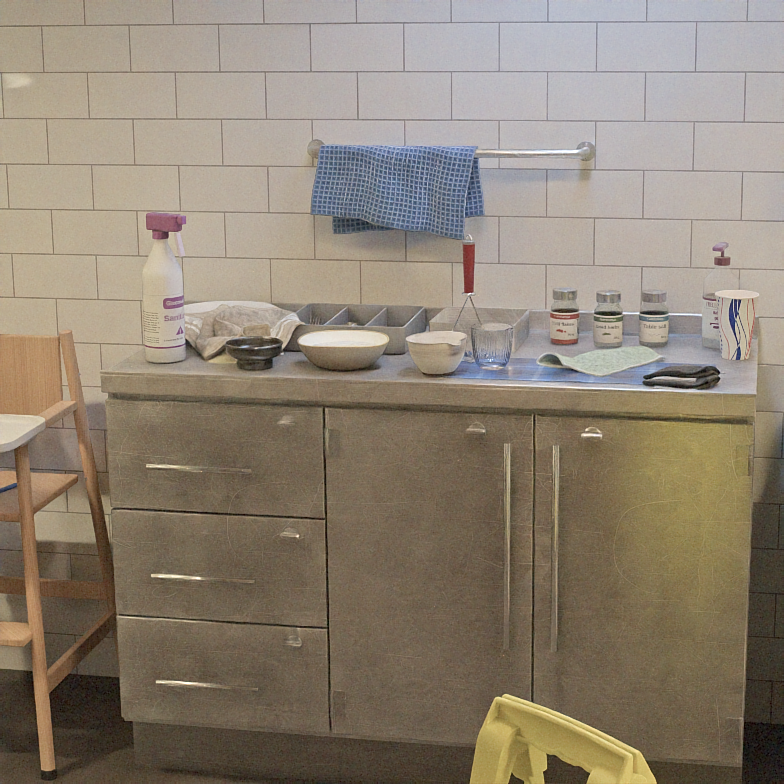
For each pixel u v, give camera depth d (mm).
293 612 3639
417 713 3634
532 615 3544
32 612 3795
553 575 3457
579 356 3604
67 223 4130
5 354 4051
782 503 3937
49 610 4369
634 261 3882
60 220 4132
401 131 3922
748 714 4064
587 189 3867
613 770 1698
